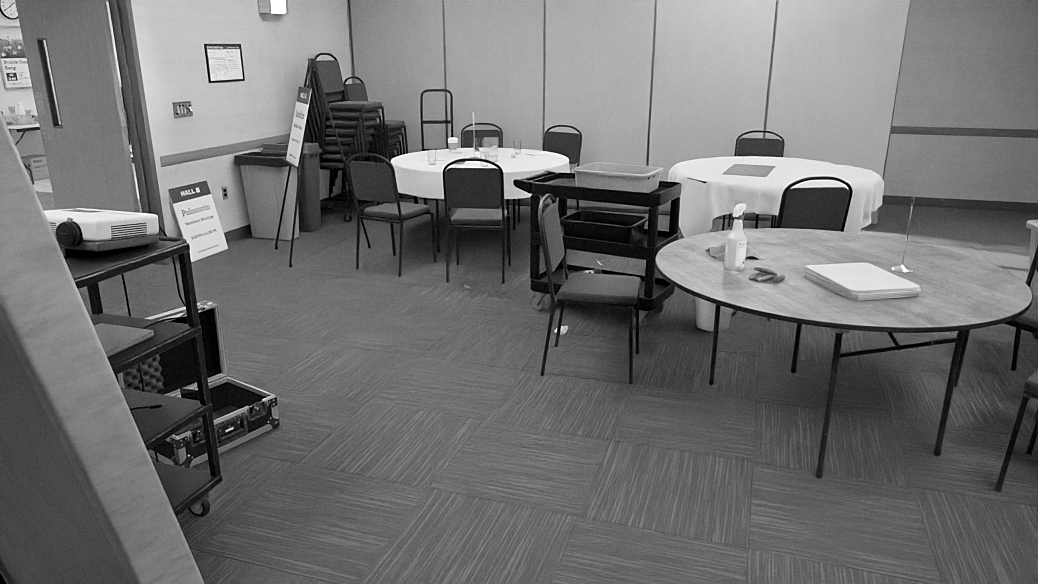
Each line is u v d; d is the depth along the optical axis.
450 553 2.608
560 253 4.085
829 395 2.944
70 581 0.498
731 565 2.545
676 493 2.957
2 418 0.389
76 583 0.482
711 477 3.066
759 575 2.496
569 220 4.708
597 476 3.075
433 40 8.093
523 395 3.793
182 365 3.523
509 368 4.113
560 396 3.782
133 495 0.317
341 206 8.338
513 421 3.529
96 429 0.300
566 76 7.761
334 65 7.404
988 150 7.938
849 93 6.990
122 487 0.313
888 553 2.604
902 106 8.068
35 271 0.271
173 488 2.708
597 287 3.931
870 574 2.500
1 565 0.862
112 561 0.357
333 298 5.270
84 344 0.289
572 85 7.770
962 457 3.213
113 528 0.314
